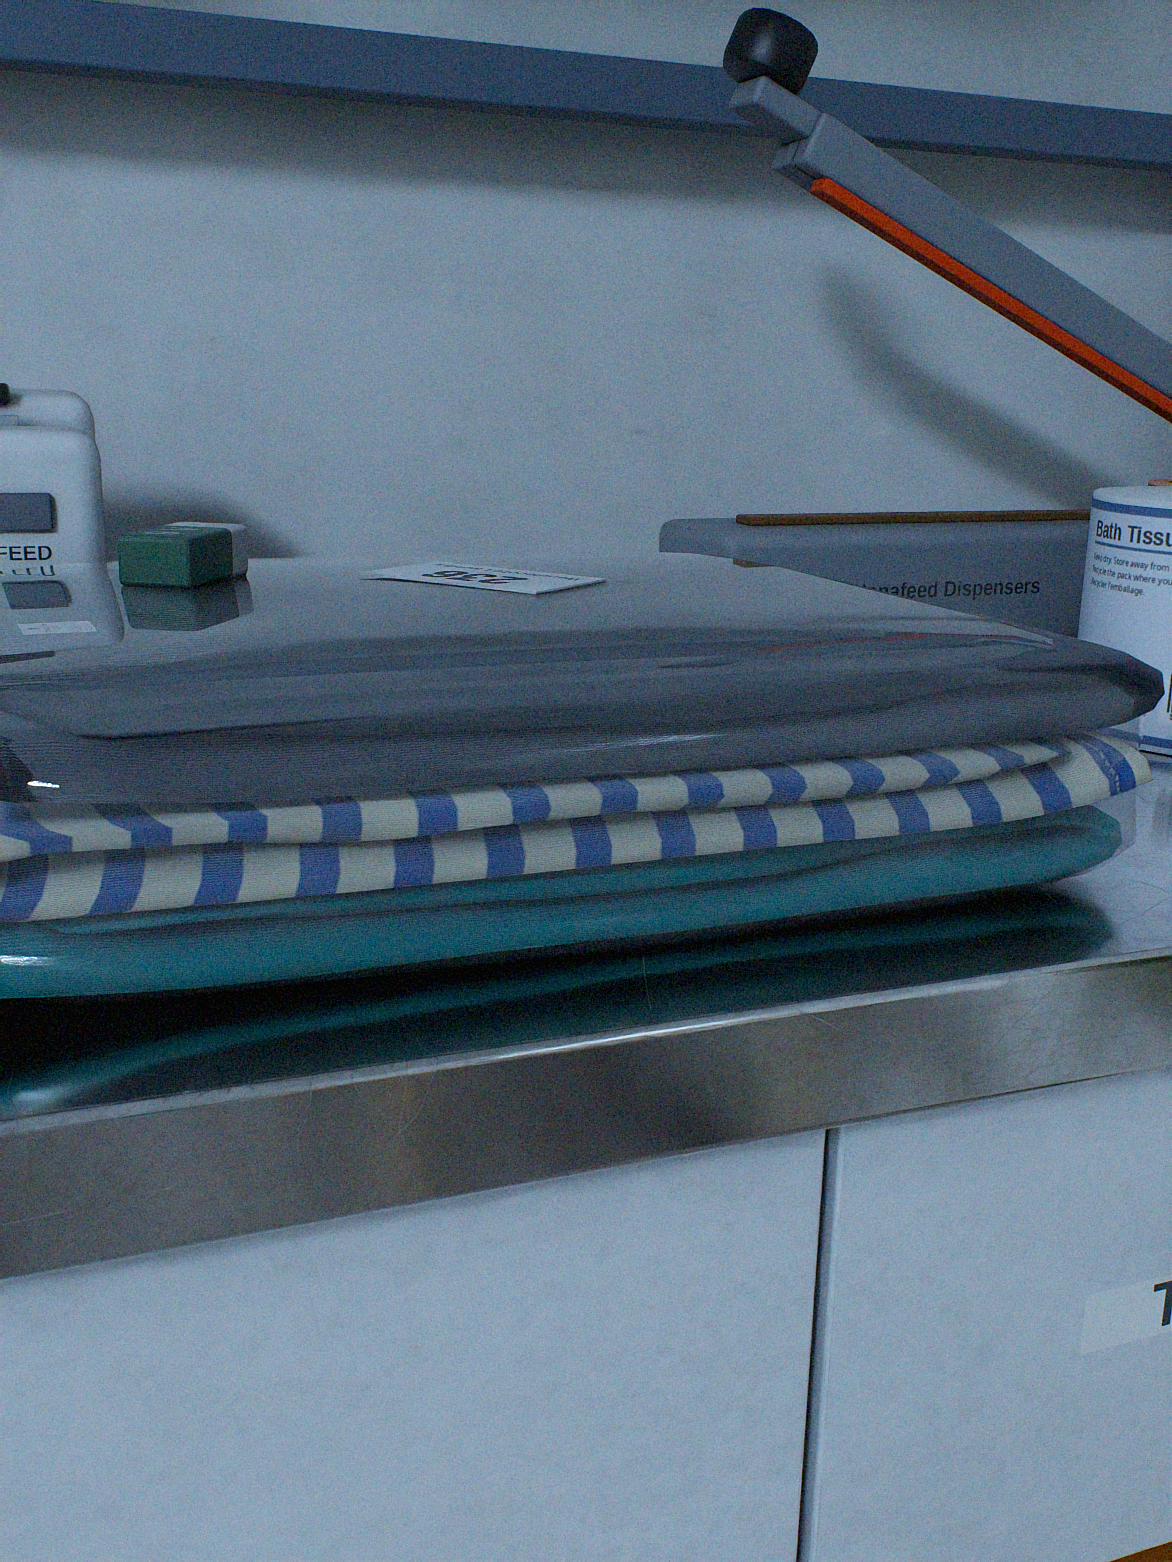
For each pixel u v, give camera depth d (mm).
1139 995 411
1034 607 834
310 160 872
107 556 882
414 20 874
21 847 329
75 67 754
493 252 923
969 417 1076
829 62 974
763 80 735
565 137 923
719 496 1018
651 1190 391
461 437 943
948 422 1070
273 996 368
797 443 1030
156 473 881
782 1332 419
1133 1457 486
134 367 863
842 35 973
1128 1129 450
